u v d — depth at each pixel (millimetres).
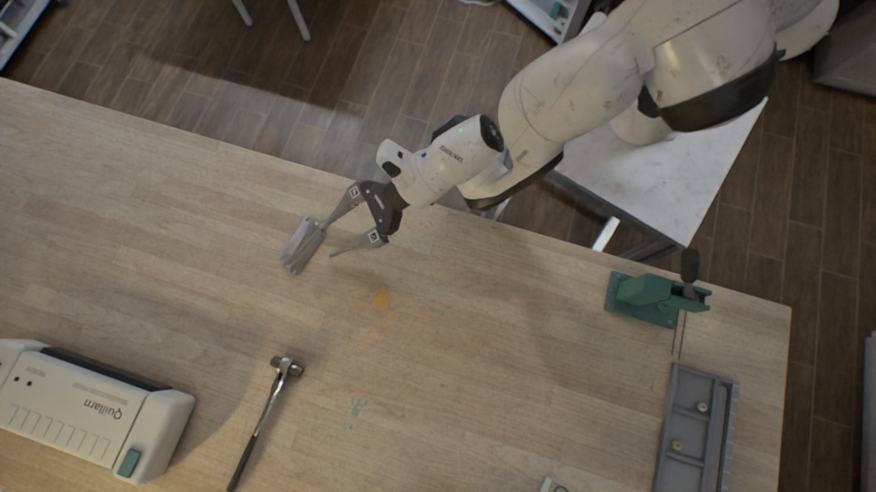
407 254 821
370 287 804
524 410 741
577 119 448
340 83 1981
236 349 774
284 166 876
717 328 777
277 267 816
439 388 752
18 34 1940
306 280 809
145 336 782
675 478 705
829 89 1948
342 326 784
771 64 392
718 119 408
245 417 742
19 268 821
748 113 945
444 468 716
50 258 826
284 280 809
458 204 1807
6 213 853
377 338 777
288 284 807
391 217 705
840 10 1253
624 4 404
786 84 1957
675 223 875
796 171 1835
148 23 2088
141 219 847
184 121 1933
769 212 1784
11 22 1957
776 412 736
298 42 2048
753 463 714
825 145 1869
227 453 726
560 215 1789
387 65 2007
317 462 721
